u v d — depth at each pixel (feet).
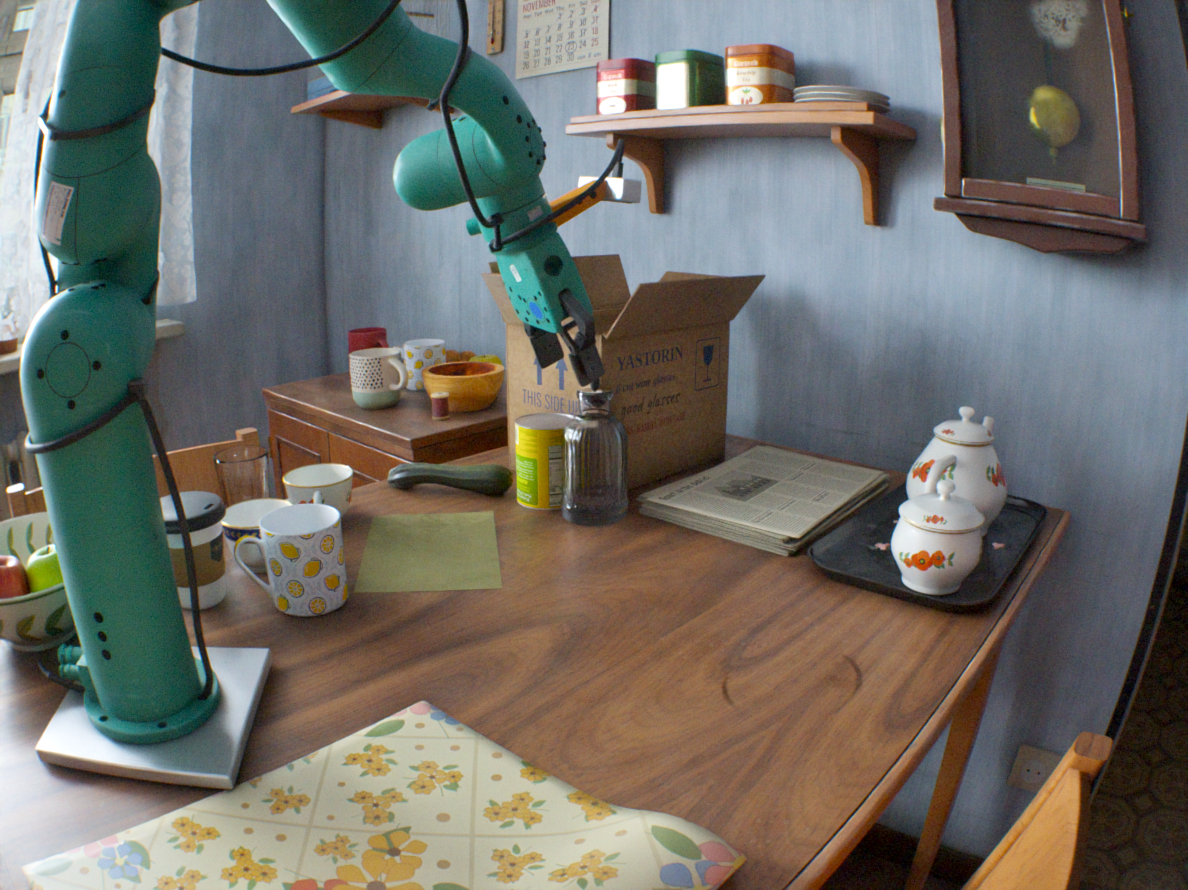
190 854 1.238
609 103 4.089
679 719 1.882
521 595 2.528
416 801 1.529
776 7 3.717
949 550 2.365
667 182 4.438
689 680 2.056
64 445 1.320
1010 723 3.609
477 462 3.851
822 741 1.767
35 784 1.290
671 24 4.166
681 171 4.359
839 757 1.700
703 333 3.679
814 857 1.389
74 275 1.609
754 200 4.098
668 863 1.296
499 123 2.069
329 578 2.320
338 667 2.051
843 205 3.769
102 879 1.073
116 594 1.467
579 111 4.748
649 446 3.546
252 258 6.499
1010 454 3.439
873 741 1.748
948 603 2.320
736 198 4.167
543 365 3.061
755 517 3.002
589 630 2.318
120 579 1.469
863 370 3.891
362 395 4.369
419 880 1.294
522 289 2.741
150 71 1.324
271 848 1.316
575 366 2.809
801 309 4.056
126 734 1.487
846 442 4.033
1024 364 3.312
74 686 1.627
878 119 3.058
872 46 3.436
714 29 3.996
